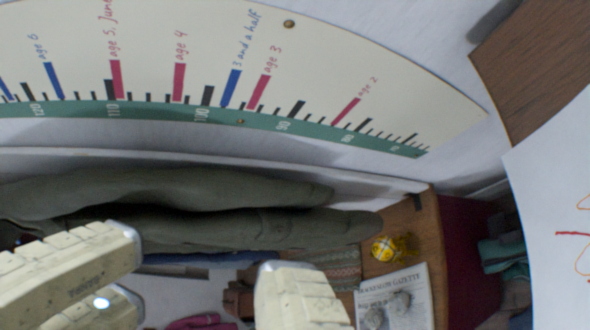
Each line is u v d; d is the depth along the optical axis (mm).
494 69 106
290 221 415
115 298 98
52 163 376
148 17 165
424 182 479
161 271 1371
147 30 178
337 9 150
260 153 387
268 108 281
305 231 434
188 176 298
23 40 163
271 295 66
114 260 82
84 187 273
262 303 66
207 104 276
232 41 192
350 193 514
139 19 166
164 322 1901
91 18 158
